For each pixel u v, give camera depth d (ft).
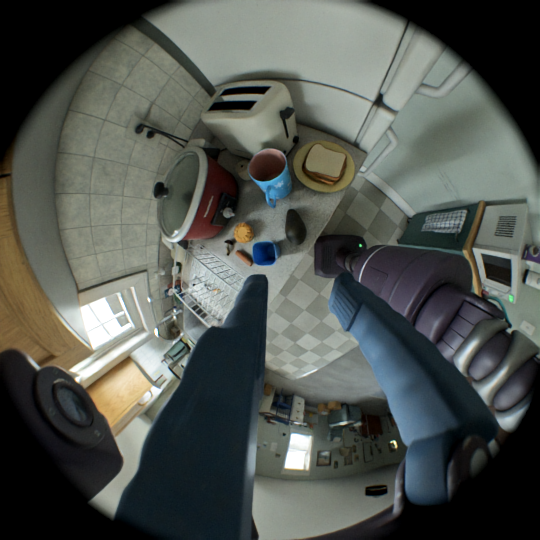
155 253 1.389
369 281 1.017
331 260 3.113
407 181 1.355
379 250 1.042
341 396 6.000
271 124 0.436
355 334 0.213
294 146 0.772
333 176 0.717
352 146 0.614
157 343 2.335
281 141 0.620
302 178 0.856
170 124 0.438
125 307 1.260
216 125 0.464
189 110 0.432
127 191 0.579
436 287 0.342
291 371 6.215
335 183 0.786
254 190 1.069
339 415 5.444
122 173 0.423
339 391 5.809
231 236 1.314
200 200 0.711
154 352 2.303
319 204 0.939
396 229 2.572
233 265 1.426
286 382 6.912
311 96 0.313
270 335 5.587
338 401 6.384
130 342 1.434
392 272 0.702
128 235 0.849
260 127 0.441
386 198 2.390
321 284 4.062
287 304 4.732
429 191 0.993
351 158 0.638
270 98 0.276
